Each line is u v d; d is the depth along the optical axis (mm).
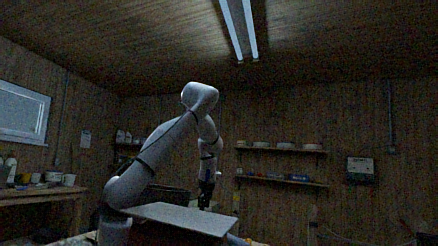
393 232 2244
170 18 1858
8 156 2495
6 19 2147
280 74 2634
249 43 1988
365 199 2385
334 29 1764
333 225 2483
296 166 2743
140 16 1876
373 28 1704
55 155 3105
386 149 2364
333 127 2620
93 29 2147
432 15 1517
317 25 1741
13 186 2170
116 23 2011
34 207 2854
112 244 641
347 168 2440
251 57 2327
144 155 685
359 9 1537
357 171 2395
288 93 2911
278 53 2195
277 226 2745
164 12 1793
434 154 2187
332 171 2561
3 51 2494
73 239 1030
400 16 1557
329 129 2636
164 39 2178
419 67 2159
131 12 1839
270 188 2929
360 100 2534
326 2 1510
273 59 2317
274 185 2830
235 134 3168
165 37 2142
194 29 1968
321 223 2332
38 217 2905
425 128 2245
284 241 2686
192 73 2886
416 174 2226
